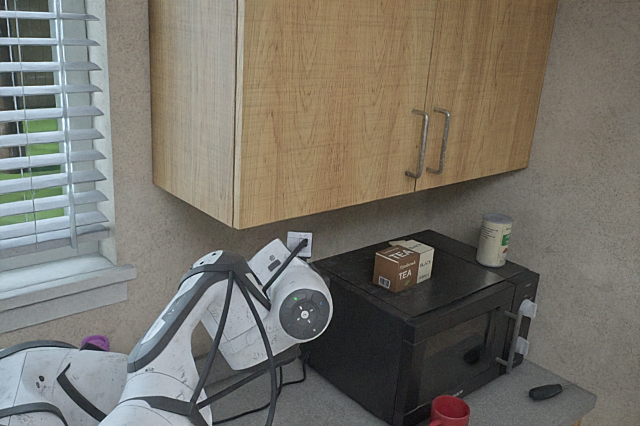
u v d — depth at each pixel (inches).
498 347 59.64
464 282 57.65
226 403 55.78
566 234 60.76
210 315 33.31
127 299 50.93
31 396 30.41
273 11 37.14
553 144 60.23
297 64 39.49
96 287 47.55
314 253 63.87
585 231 59.21
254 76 37.62
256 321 31.72
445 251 64.72
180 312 29.64
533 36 56.04
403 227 72.43
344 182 45.51
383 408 53.78
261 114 38.80
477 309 54.77
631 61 53.44
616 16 53.76
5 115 41.92
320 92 41.44
